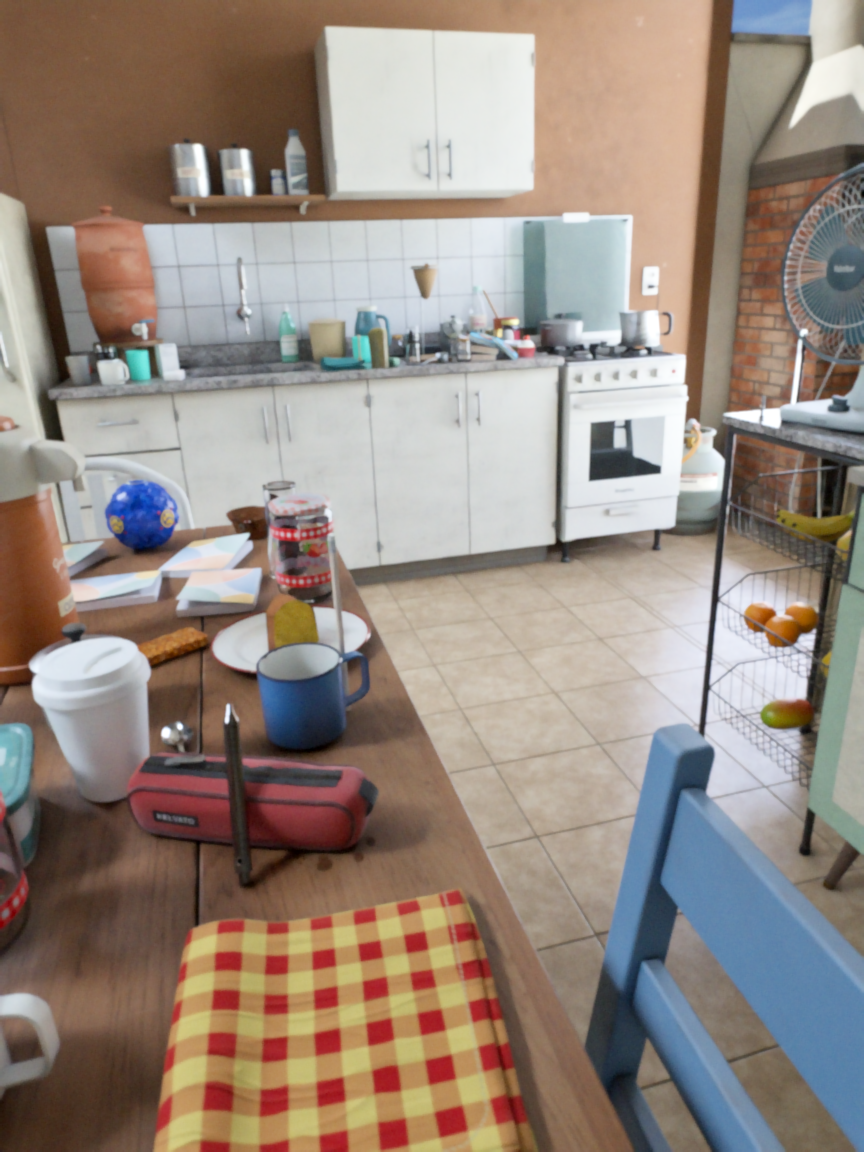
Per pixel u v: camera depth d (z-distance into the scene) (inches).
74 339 122.63
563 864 66.34
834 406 60.45
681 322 149.24
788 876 64.11
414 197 127.07
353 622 38.90
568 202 136.04
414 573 131.21
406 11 119.88
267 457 115.22
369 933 20.48
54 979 19.93
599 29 128.00
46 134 113.10
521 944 20.44
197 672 35.57
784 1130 45.28
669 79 133.60
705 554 137.12
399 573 130.48
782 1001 16.15
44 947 20.92
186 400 109.58
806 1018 15.49
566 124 131.61
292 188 117.87
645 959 21.70
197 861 23.99
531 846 68.57
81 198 116.86
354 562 124.42
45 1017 16.32
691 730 20.31
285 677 30.96
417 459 121.44
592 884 64.05
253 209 123.44
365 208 127.72
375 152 114.40
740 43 134.72
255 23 115.28
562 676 97.37
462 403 120.34
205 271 124.31
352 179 114.80
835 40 131.89
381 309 133.45
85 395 104.62
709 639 75.84
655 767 20.41
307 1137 15.62
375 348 113.95
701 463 142.05
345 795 23.34
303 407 114.17
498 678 97.49
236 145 116.17
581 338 141.69
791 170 132.57
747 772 77.53
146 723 27.08
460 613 116.80
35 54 109.68
